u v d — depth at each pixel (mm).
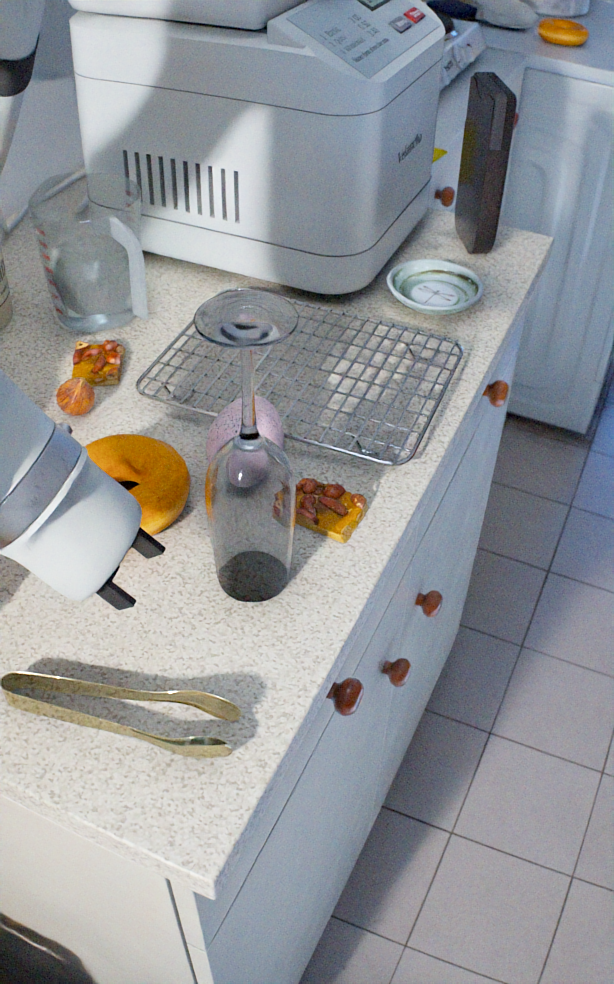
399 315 904
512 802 1446
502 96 860
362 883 1344
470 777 1480
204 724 567
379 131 803
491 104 868
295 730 566
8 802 557
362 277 900
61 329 875
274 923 808
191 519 695
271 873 718
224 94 799
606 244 1776
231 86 791
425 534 898
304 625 625
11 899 751
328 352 824
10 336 866
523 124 1688
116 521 518
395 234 945
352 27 799
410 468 742
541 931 1286
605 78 1560
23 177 1053
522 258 996
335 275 886
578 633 1700
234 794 532
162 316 893
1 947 959
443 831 1409
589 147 1660
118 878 561
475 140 929
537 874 1354
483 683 1616
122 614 628
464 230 1001
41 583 645
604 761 1501
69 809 520
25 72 493
